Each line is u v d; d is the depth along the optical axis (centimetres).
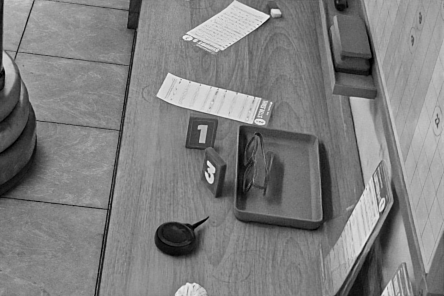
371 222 127.1
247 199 150.6
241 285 136.1
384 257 130.2
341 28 144.5
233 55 184.1
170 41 185.2
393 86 129.4
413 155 116.0
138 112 165.6
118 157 155.2
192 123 156.7
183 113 167.1
